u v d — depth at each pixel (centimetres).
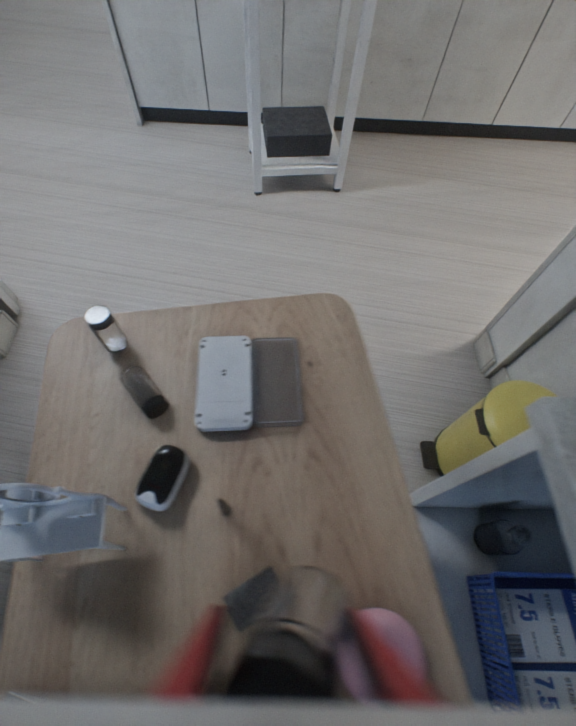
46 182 187.9
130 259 166.1
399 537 37.7
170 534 37.1
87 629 33.2
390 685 7.4
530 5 165.8
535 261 174.5
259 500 38.9
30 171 191.3
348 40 178.0
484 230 183.1
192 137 209.9
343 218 183.5
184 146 205.8
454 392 141.0
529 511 90.6
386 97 198.8
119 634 33.1
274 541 37.1
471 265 171.9
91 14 275.5
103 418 42.4
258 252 170.9
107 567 35.5
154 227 175.9
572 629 78.2
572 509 36.1
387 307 158.8
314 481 40.0
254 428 42.5
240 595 33.9
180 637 33.2
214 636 9.2
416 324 155.1
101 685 31.5
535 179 203.3
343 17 157.5
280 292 160.5
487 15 169.1
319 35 176.5
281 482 39.8
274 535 37.4
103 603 34.2
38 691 31.1
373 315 156.5
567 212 191.5
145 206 182.4
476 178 201.9
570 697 73.4
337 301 51.5
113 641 32.9
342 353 47.6
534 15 168.7
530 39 176.3
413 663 29.5
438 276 168.0
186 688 6.9
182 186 190.2
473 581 80.2
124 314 49.2
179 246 170.9
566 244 104.8
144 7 169.1
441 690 32.1
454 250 176.0
